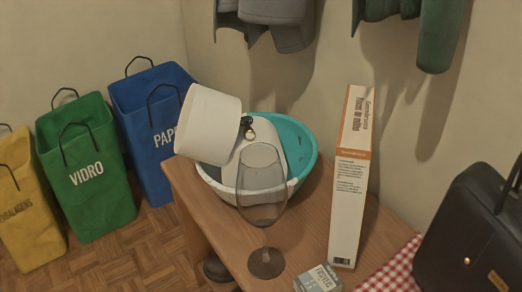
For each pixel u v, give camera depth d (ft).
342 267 2.172
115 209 4.323
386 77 2.245
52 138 4.251
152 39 4.709
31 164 3.430
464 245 1.470
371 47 2.261
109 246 4.252
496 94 1.612
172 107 4.177
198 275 3.741
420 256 1.781
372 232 2.407
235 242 2.405
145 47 4.701
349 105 1.980
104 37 4.297
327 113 2.891
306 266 2.241
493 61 1.562
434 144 2.092
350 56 2.452
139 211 4.691
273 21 2.261
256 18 2.240
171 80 4.966
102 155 3.903
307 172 2.423
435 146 2.090
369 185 2.749
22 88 3.841
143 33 4.595
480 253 1.386
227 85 4.286
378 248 2.305
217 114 2.308
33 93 3.979
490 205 1.363
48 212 3.775
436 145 2.080
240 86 4.010
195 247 3.537
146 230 4.447
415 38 1.946
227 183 2.547
